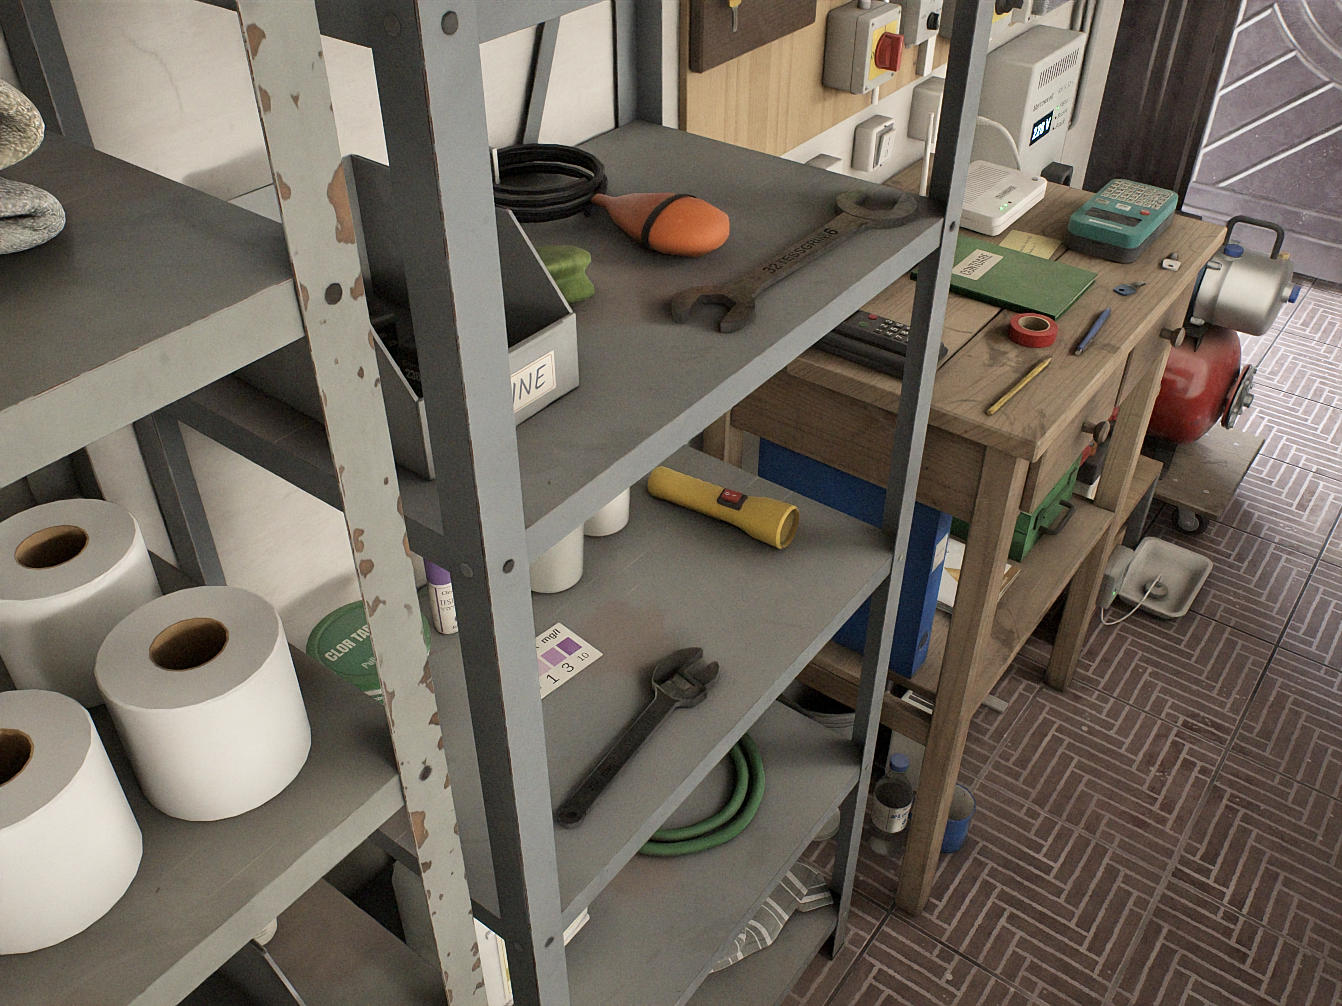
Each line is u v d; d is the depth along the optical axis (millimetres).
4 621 723
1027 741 2242
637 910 1427
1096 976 1861
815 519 1423
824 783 1579
